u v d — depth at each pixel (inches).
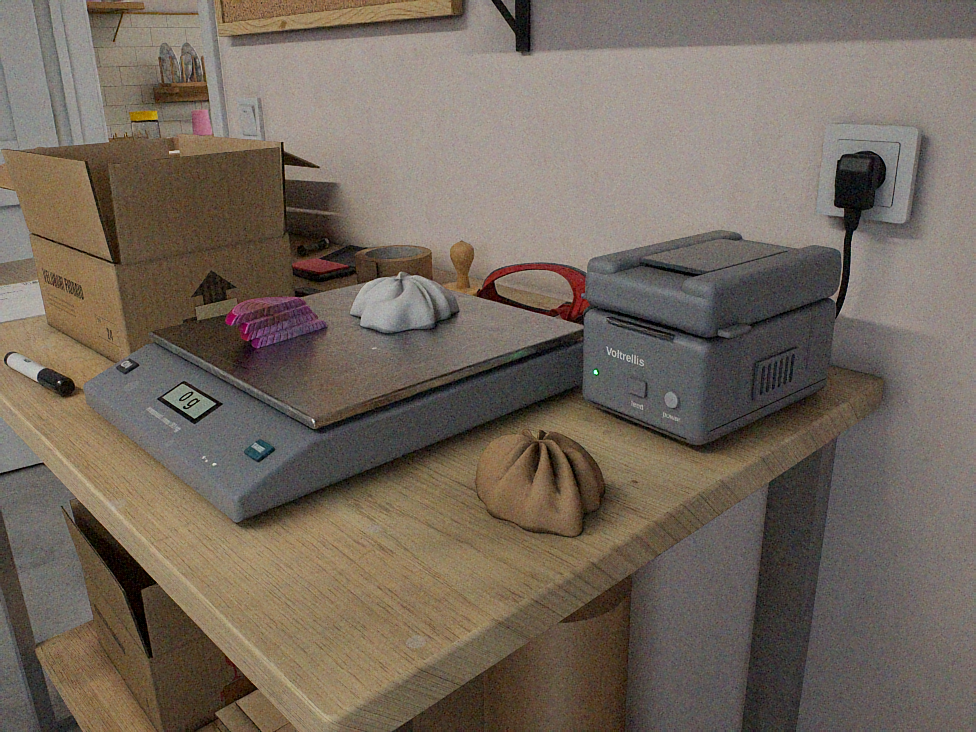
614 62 36.11
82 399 30.38
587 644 29.95
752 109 31.95
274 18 53.44
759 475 24.98
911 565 31.77
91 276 33.32
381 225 52.04
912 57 27.31
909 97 27.69
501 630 17.95
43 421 28.52
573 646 29.84
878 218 28.75
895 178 28.00
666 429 25.44
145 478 24.34
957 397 28.97
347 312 31.95
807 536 31.82
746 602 38.17
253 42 57.94
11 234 94.59
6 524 89.31
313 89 53.87
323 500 22.88
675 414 24.98
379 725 15.99
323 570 19.69
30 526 88.82
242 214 34.41
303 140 56.29
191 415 25.03
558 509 20.93
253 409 24.38
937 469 30.12
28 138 92.52
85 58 95.76
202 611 18.95
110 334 33.45
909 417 30.42
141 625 59.79
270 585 19.15
